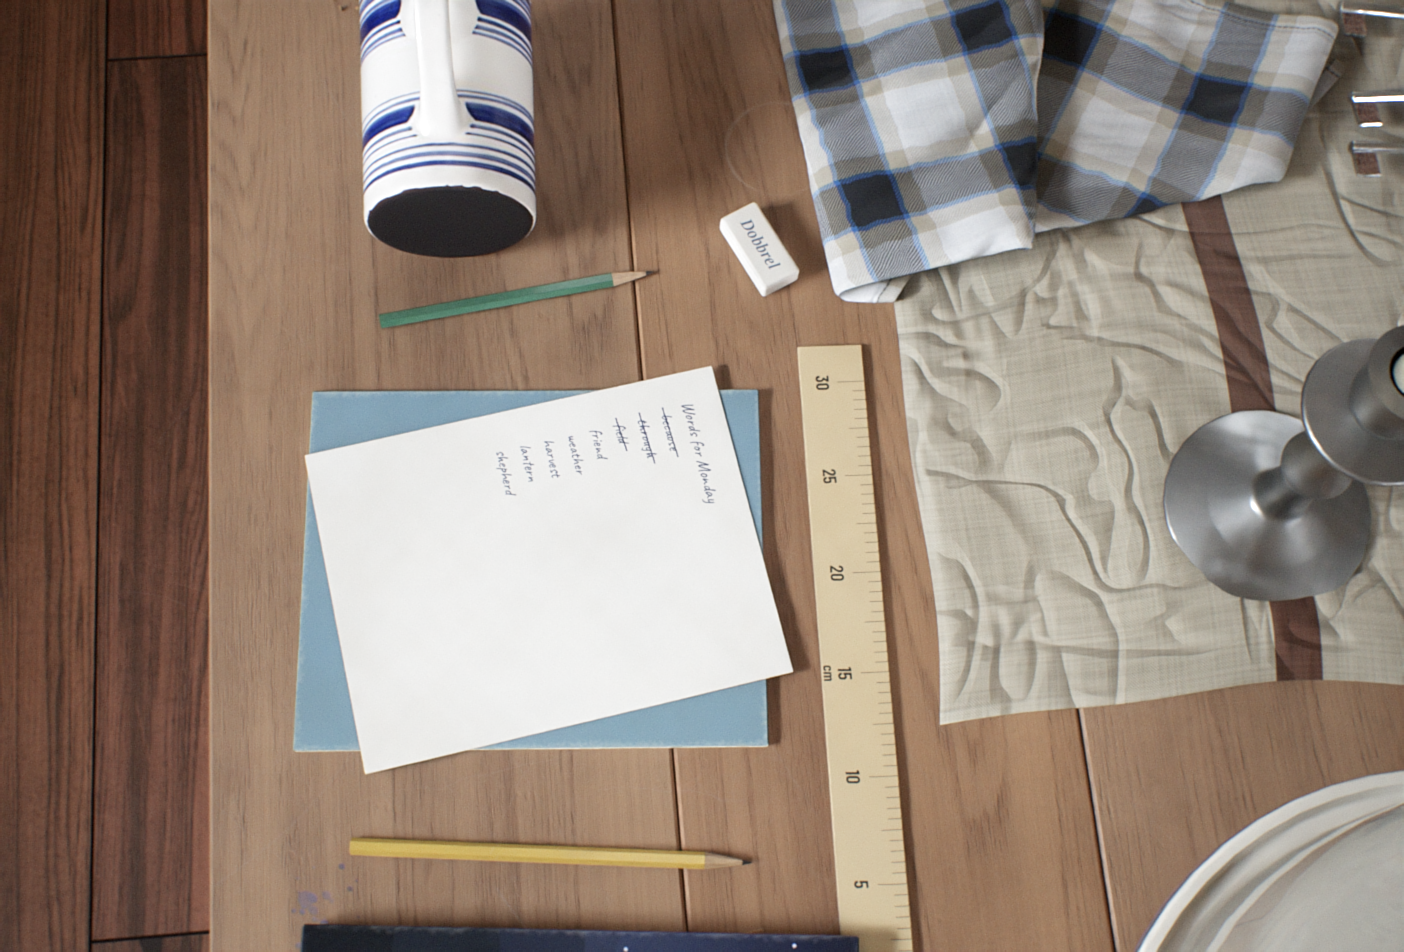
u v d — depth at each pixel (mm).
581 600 774
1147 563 786
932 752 763
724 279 829
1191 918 649
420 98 755
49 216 1657
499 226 794
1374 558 793
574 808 751
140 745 1508
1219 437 801
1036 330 824
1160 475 801
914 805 756
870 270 814
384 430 797
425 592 773
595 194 840
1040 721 769
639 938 722
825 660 771
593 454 795
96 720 1513
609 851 740
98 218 1657
